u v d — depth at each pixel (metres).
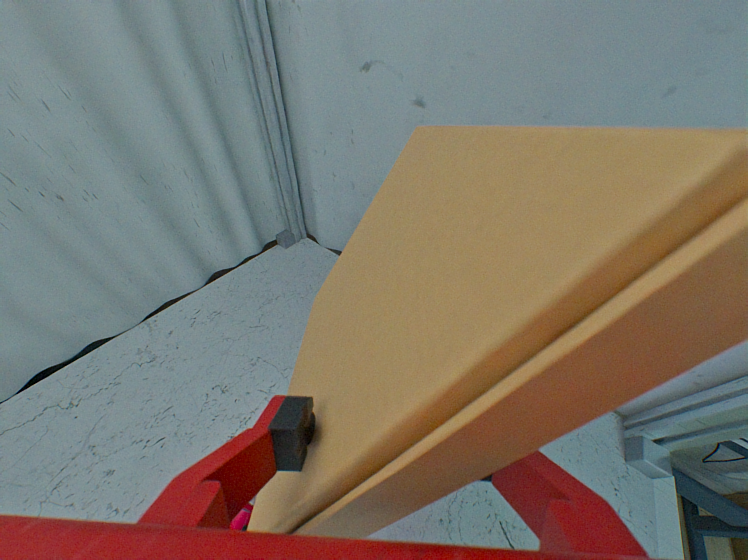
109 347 0.478
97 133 0.357
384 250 0.119
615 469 0.388
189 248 0.544
